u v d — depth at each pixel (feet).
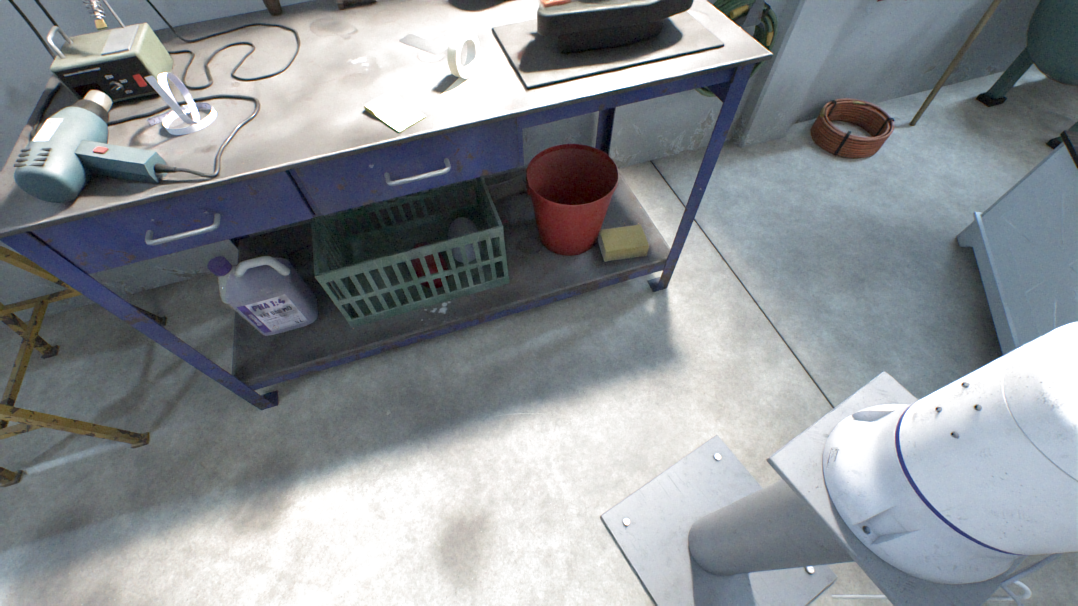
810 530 2.108
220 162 2.588
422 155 2.826
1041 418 1.065
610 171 4.569
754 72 5.462
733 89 3.221
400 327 4.539
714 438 4.336
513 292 4.724
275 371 4.318
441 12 3.514
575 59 3.002
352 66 3.117
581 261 4.918
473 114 2.746
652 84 2.891
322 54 3.226
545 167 4.767
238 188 2.614
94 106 2.638
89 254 2.648
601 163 4.654
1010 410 1.141
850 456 1.705
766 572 3.709
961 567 1.477
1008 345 4.501
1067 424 1.014
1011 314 4.556
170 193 2.469
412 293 4.736
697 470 4.179
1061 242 4.204
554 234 4.668
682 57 3.014
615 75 2.924
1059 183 4.376
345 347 4.435
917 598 1.576
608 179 4.646
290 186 2.710
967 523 1.329
